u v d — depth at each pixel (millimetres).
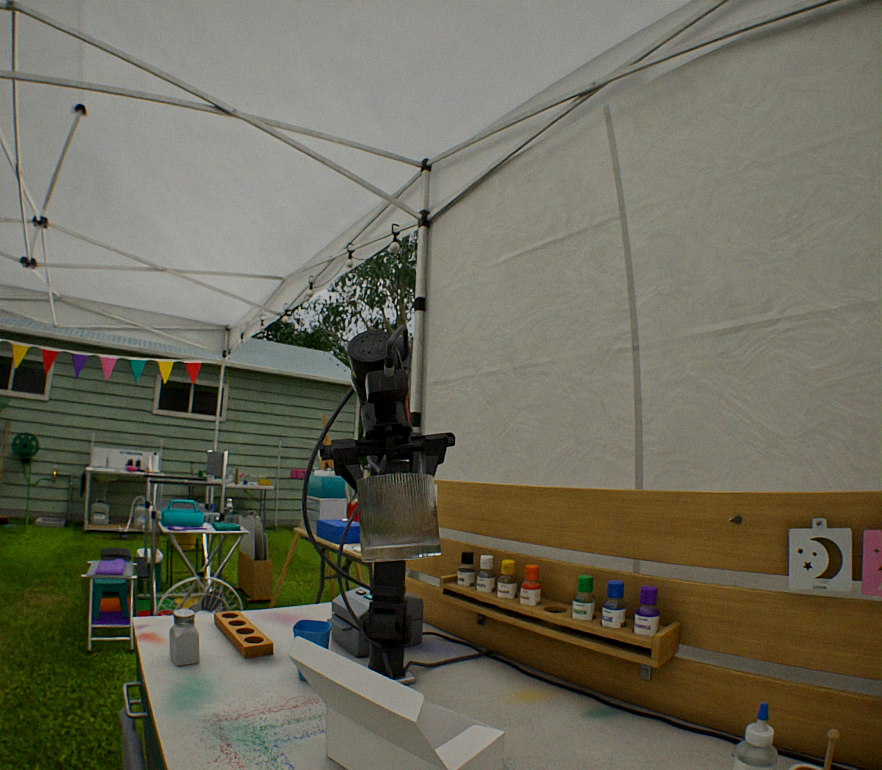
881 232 567
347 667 423
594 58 1131
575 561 991
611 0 959
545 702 650
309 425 7288
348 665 424
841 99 611
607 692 656
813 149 660
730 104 796
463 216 1498
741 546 545
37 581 2720
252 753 473
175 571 3716
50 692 1411
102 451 5226
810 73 654
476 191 1460
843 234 620
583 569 744
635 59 976
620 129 1028
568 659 729
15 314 2921
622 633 596
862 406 581
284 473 6927
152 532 2528
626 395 955
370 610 725
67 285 3100
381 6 1139
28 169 2228
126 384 5625
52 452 4913
